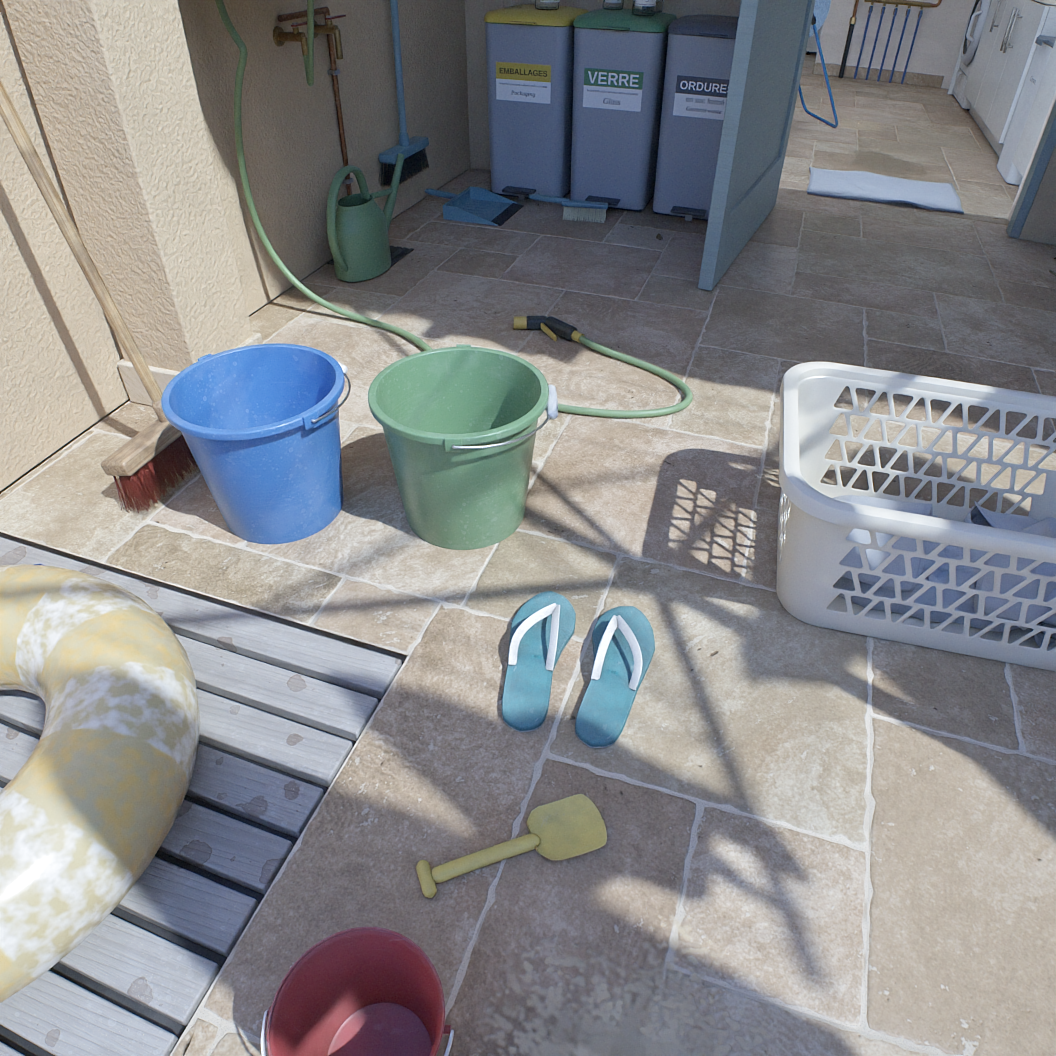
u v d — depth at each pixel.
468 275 2.188
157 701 0.841
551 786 0.935
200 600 1.166
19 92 1.220
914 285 2.200
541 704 1.015
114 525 1.307
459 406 1.345
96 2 1.091
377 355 1.798
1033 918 0.807
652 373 1.747
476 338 1.872
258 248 1.930
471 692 1.045
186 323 1.453
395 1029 0.721
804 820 0.902
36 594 0.934
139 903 0.808
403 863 0.856
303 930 0.795
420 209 2.651
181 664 0.918
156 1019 0.740
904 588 1.113
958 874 0.848
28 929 0.667
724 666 1.086
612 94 2.413
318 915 0.808
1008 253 2.447
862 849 0.874
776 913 0.816
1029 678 1.070
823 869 0.855
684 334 1.907
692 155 2.454
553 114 2.513
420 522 1.253
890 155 3.424
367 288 2.106
